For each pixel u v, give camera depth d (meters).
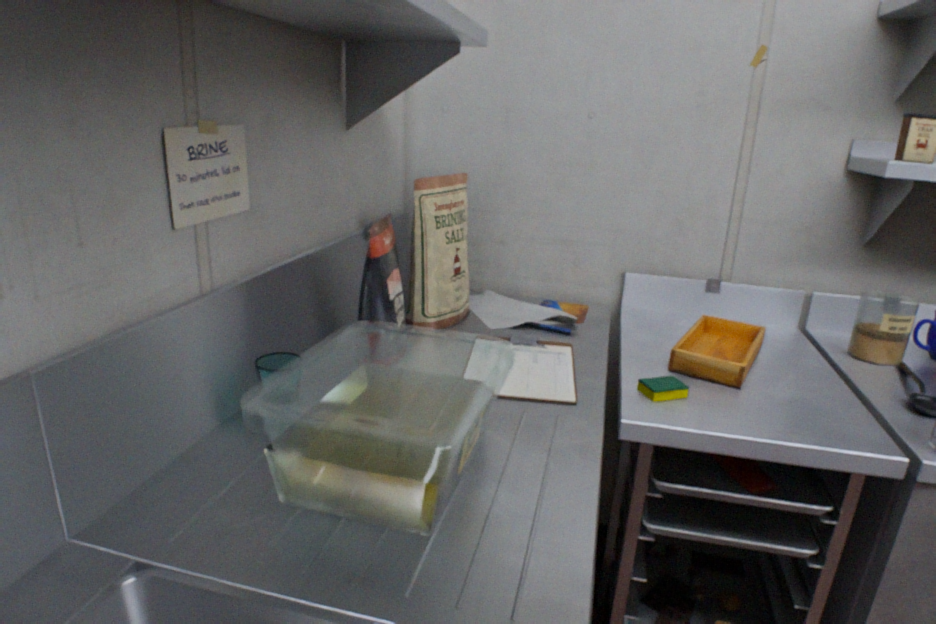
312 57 1.163
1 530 0.607
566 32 1.548
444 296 1.449
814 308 1.589
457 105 1.668
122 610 0.639
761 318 1.630
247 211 1.016
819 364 1.354
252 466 0.868
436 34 1.124
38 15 0.598
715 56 1.483
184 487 0.809
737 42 1.461
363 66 1.288
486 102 1.648
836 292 1.578
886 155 1.448
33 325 0.641
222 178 0.932
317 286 1.270
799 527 1.181
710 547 1.573
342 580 0.663
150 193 0.791
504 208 1.724
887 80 1.407
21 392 0.617
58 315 0.671
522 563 0.703
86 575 0.643
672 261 1.657
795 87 1.460
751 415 1.095
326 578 0.665
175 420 0.870
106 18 0.682
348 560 0.694
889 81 1.406
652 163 1.594
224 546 0.704
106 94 0.699
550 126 1.627
